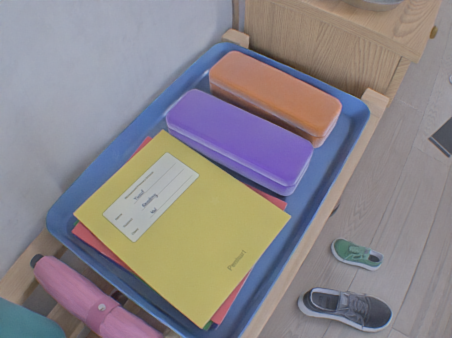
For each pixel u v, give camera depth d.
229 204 0.471
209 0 0.596
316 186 0.506
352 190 1.309
